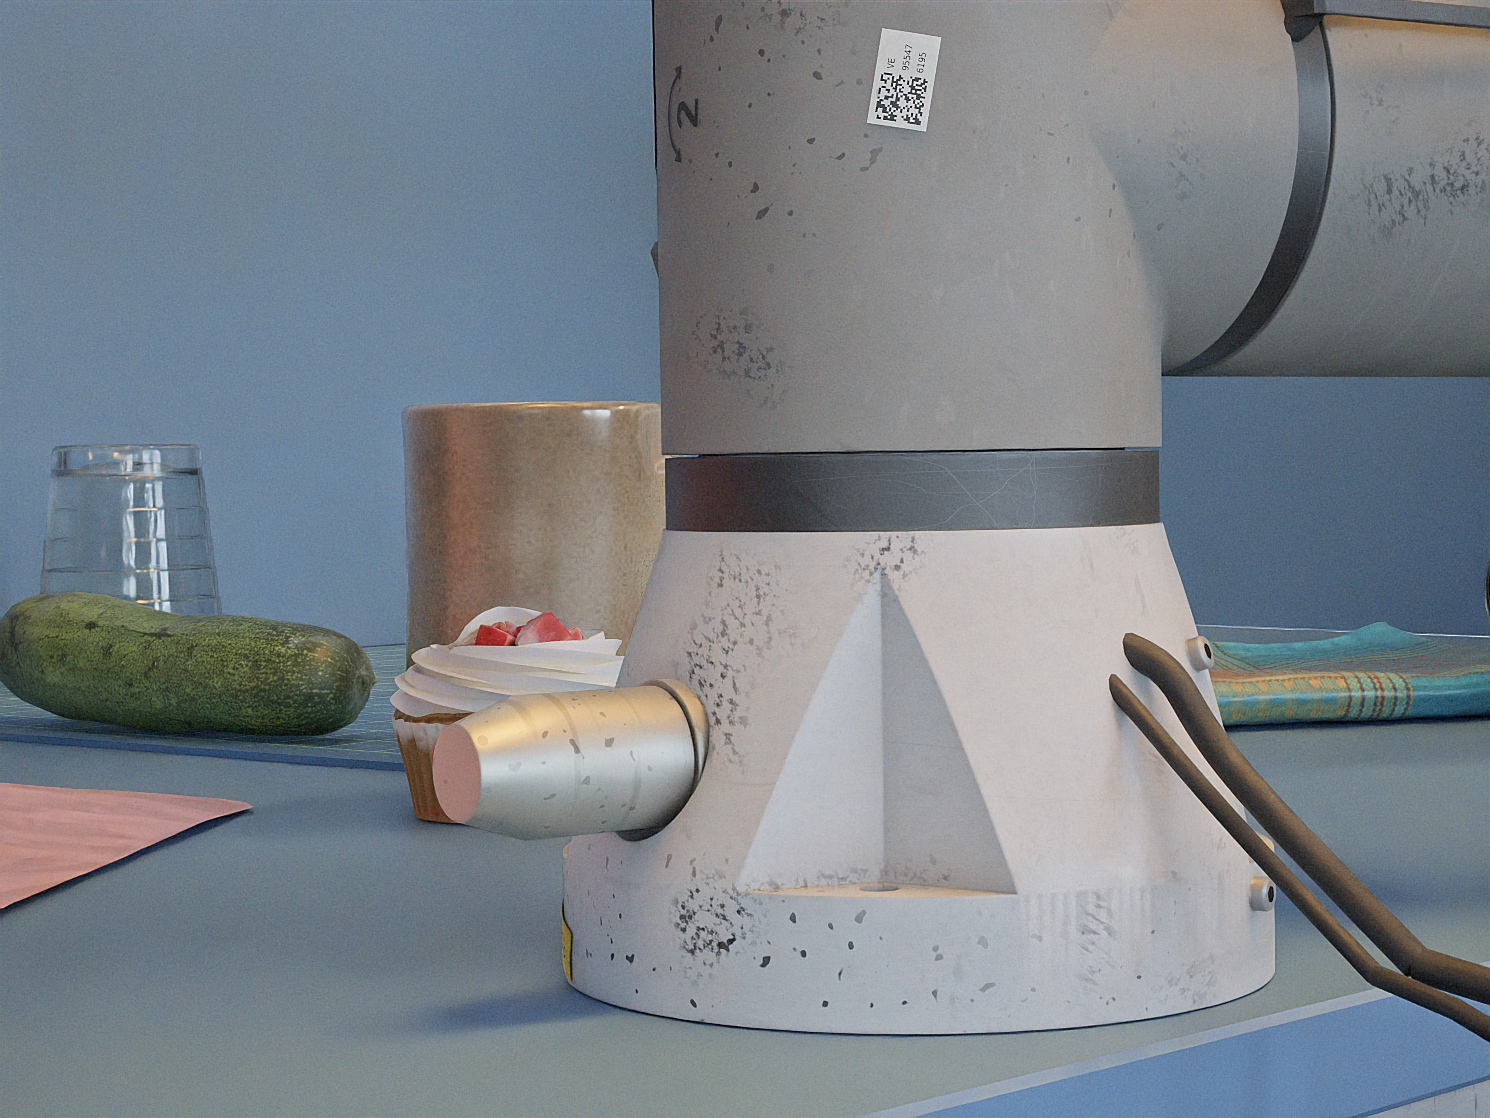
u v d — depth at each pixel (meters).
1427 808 0.745
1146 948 0.470
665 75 0.505
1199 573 1.552
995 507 0.479
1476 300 0.547
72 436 1.357
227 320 1.417
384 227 1.483
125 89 1.375
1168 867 0.474
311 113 1.450
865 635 0.475
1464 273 0.540
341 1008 0.492
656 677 0.496
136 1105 0.419
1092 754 0.472
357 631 1.476
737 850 0.471
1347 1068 0.488
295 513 1.447
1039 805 0.466
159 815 0.732
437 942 0.559
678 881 0.476
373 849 0.696
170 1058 0.453
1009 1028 0.462
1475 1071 0.516
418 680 0.745
